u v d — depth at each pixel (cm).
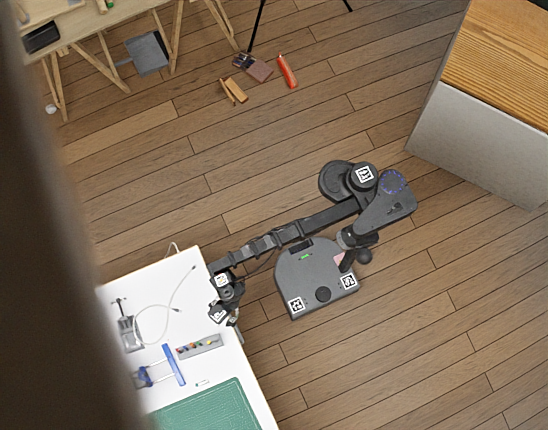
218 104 324.7
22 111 19.6
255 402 211.4
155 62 331.7
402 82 328.4
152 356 215.8
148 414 19.0
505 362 286.5
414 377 285.4
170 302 220.3
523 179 280.0
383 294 296.8
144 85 328.2
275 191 311.4
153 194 311.1
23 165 19.0
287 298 280.5
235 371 214.4
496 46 247.1
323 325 292.8
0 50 20.2
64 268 18.1
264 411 210.5
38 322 17.6
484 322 292.3
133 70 330.9
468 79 242.5
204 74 329.8
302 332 292.0
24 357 17.3
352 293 292.4
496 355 287.6
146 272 224.3
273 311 294.8
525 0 254.5
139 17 340.7
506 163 275.0
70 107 325.1
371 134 319.8
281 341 290.8
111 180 313.3
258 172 314.2
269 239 184.1
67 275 18.0
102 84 328.7
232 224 306.7
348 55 332.9
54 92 302.2
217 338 202.6
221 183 312.6
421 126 284.7
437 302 295.5
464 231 305.3
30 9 256.3
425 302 295.5
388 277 299.1
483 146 272.0
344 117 322.5
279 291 286.8
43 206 18.6
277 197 310.5
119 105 325.0
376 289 297.5
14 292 17.9
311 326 292.7
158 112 323.7
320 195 310.7
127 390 17.7
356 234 161.1
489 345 289.1
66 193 21.6
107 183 312.8
